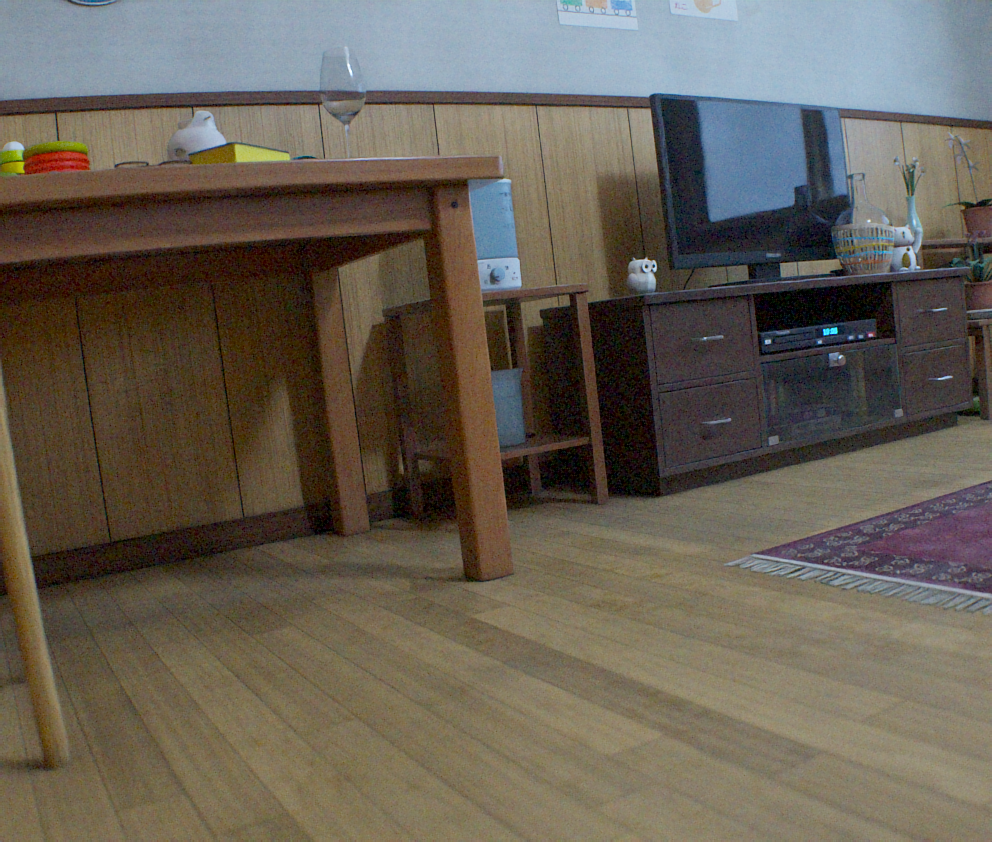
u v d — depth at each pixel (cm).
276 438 239.8
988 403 300.3
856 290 285.9
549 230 275.7
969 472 220.1
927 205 357.0
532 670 126.4
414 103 254.4
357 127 247.0
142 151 221.2
